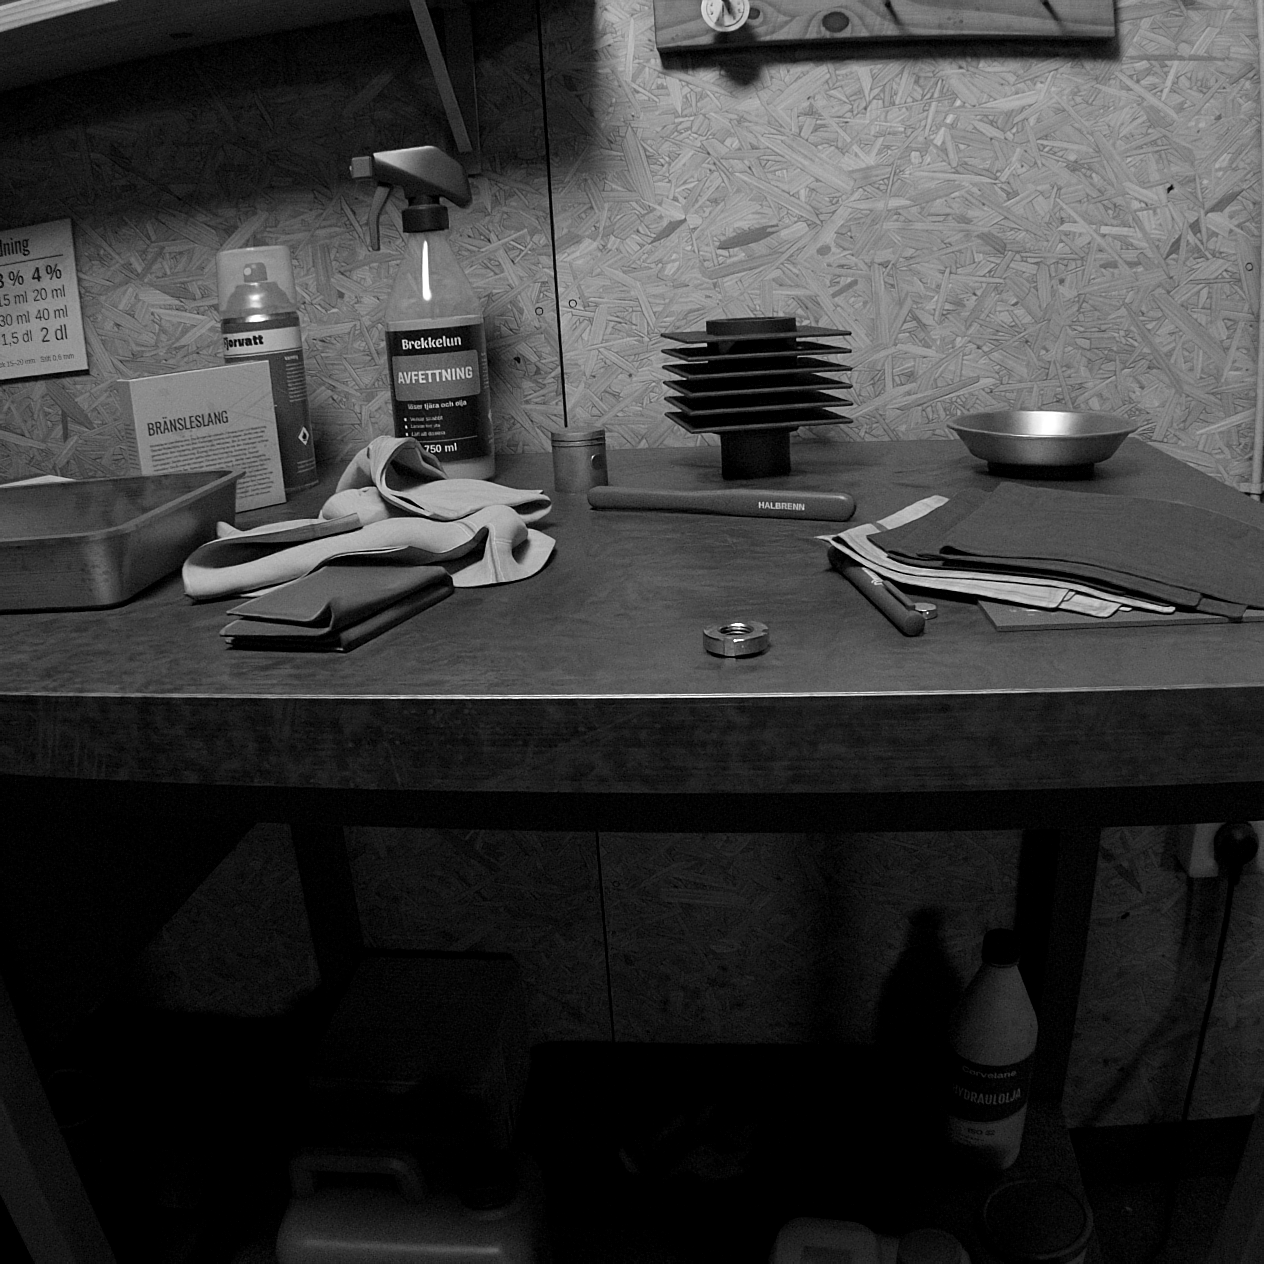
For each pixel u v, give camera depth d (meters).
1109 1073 1.123
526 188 0.937
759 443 0.812
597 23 0.887
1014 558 0.495
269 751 0.440
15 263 1.009
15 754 0.460
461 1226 0.717
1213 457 0.923
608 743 0.418
